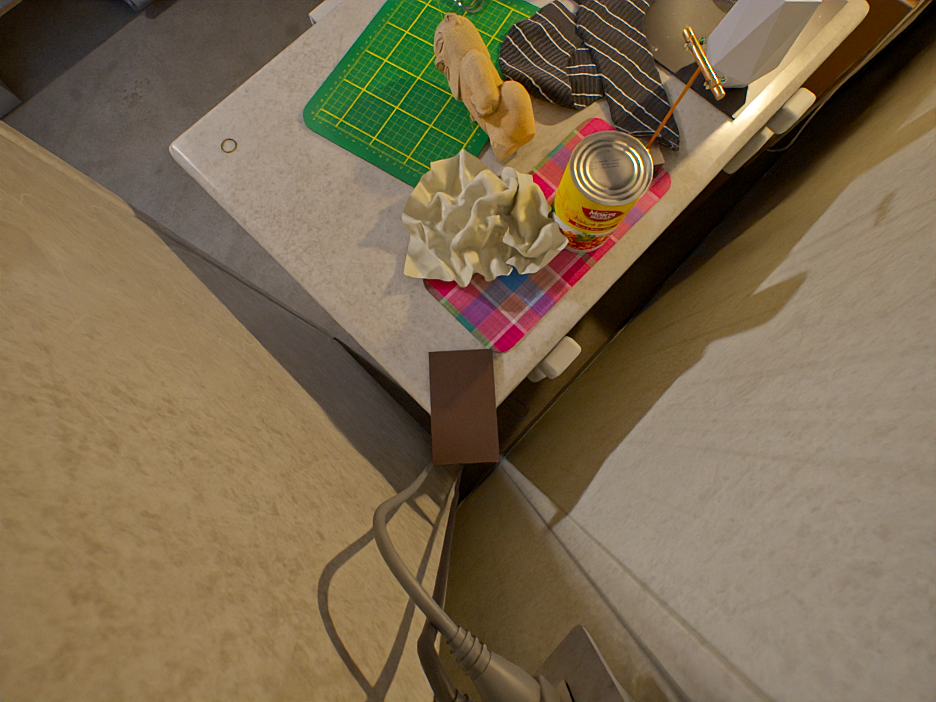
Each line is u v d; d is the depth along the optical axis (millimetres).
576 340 1301
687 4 510
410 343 440
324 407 479
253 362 400
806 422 248
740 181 1392
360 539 271
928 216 317
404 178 473
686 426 376
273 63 508
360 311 447
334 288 453
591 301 449
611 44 495
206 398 259
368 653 183
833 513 187
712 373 421
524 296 446
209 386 276
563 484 536
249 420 283
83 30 1551
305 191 475
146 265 379
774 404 290
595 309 1318
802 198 680
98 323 228
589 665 167
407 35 509
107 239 351
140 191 1423
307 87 501
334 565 220
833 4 506
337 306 449
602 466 471
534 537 472
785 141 1417
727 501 251
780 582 181
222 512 182
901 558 150
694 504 276
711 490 272
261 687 129
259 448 261
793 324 360
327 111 491
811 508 198
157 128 1468
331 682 153
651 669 201
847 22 506
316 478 294
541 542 443
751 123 482
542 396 1270
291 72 505
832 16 503
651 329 859
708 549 233
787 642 160
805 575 175
